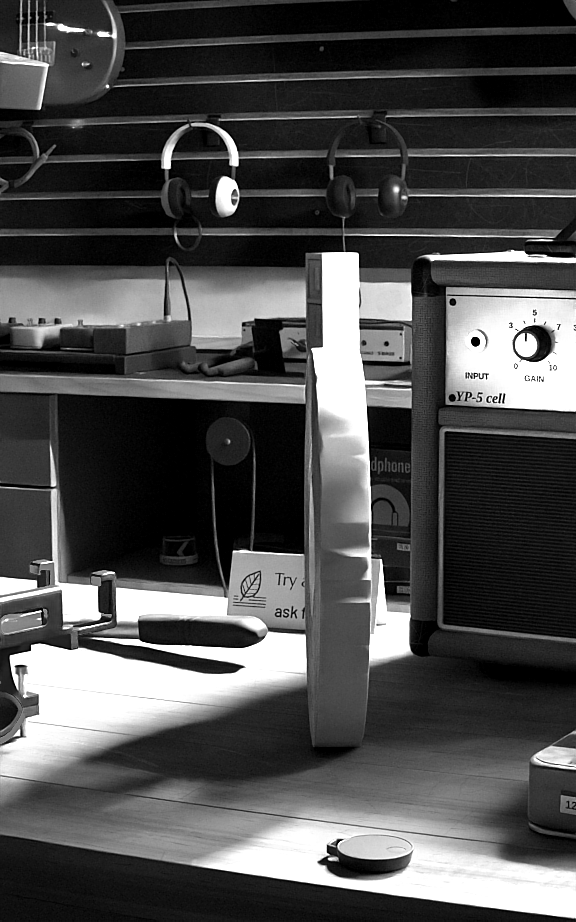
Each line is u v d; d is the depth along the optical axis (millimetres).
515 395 1250
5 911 995
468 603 1278
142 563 3443
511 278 1226
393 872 906
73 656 1357
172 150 3695
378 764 1089
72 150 3839
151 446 3608
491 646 1263
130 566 3414
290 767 1084
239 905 909
